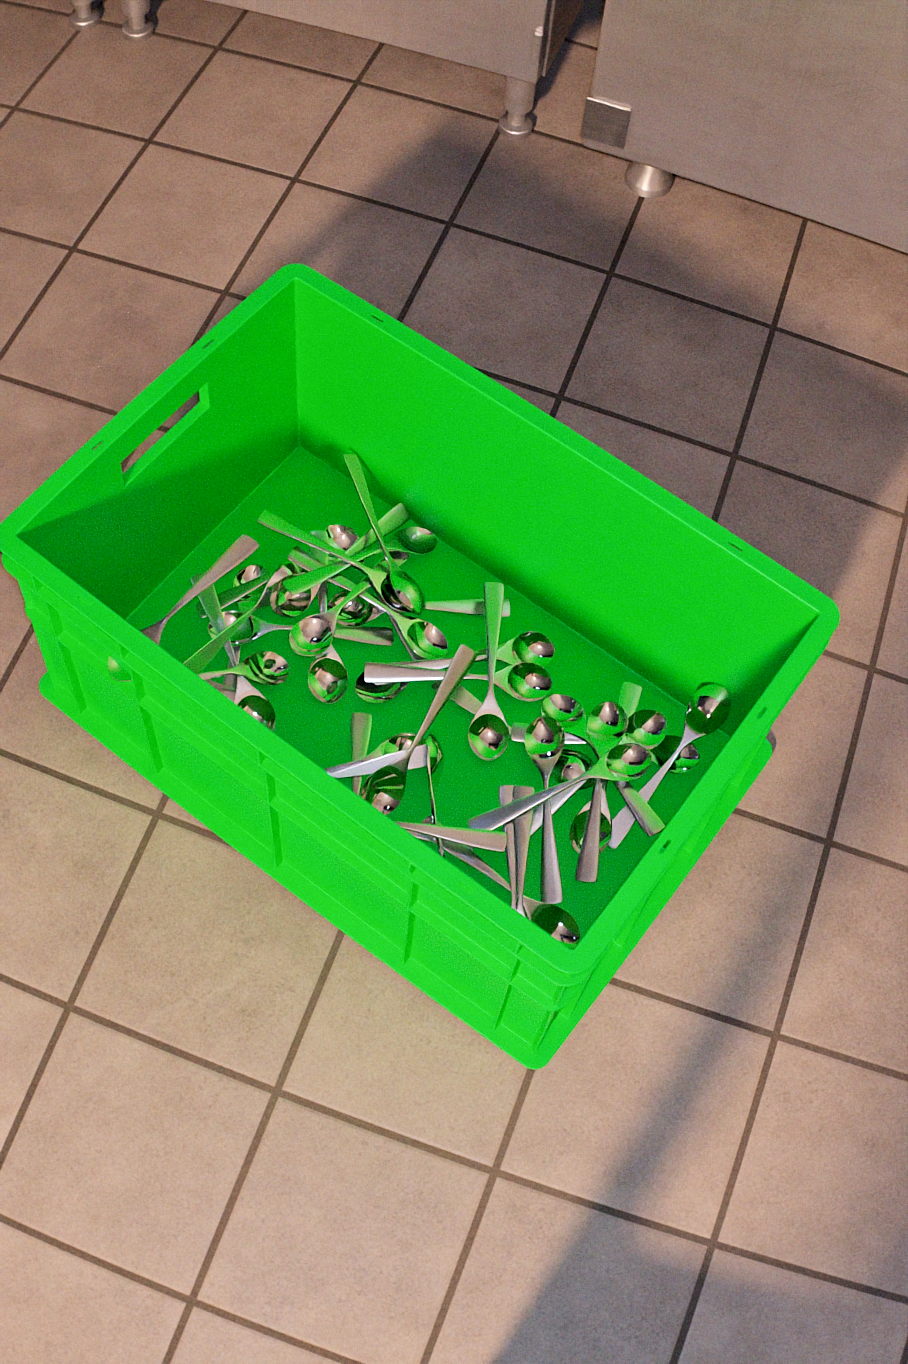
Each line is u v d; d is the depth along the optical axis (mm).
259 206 1801
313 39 1961
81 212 1781
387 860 1163
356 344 1412
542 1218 1267
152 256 1752
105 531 1371
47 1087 1289
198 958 1359
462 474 1459
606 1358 1210
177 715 1291
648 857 1146
